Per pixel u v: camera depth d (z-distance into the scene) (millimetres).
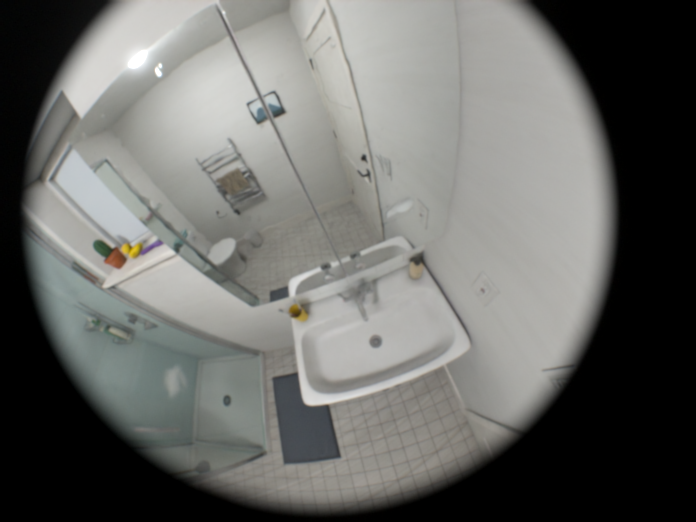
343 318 848
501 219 318
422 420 777
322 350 825
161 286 653
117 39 177
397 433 768
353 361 749
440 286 763
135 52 208
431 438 668
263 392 1186
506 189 282
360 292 796
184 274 628
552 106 136
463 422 659
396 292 807
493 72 202
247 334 1137
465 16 182
